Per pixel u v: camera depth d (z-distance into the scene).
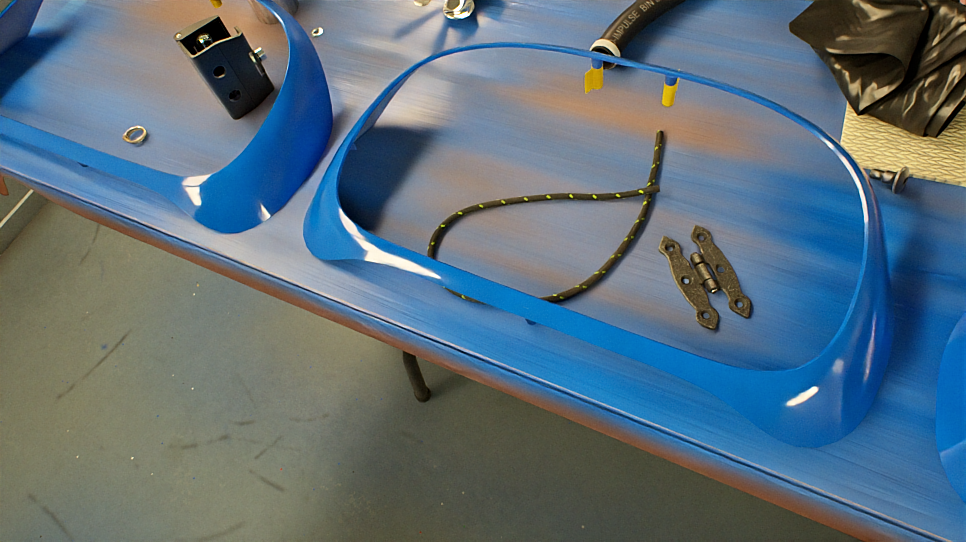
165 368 1.385
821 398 0.396
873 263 0.412
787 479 0.401
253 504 1.212
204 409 1.324
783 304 0.455
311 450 1.247
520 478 1.162
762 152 0.520
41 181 0.631
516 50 0.619
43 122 0.673
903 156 0.495
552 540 1.104
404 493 1.180
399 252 0.488
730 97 0.553
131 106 0.664
